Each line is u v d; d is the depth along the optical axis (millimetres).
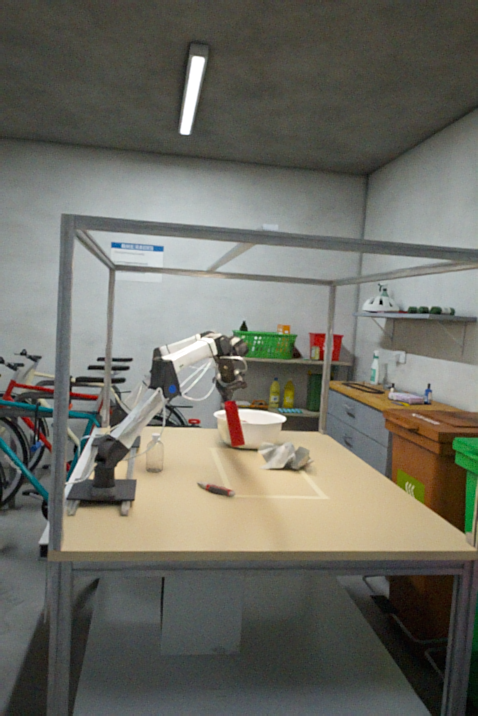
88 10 2405
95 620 2017
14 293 4475
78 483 1767
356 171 4707
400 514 1747
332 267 4835
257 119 3610
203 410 4777
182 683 1706
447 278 3424
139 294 4617
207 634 1851
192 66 2760
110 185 4512
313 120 3564
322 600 2264
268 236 1354
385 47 2563
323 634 2020
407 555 1471
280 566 1444
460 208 3318
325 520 1653
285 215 4738
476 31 2376
